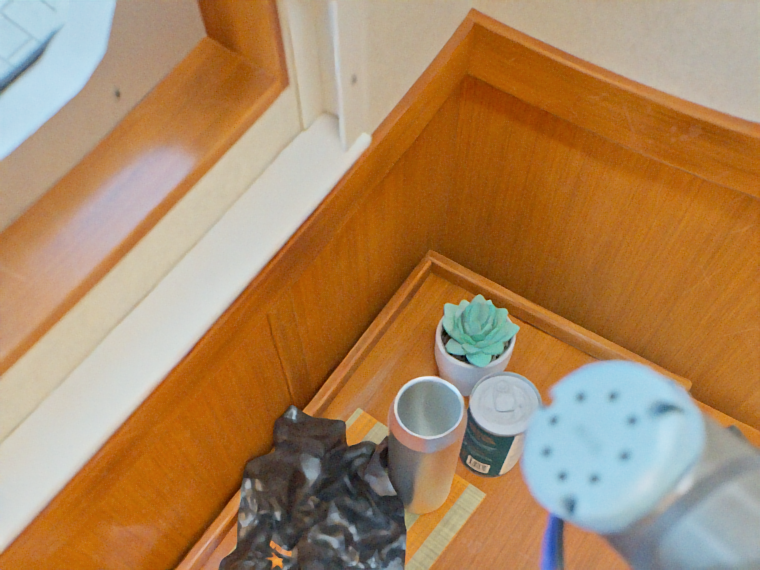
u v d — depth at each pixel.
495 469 0.633
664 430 0.213
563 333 0.701
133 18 0.372
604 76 0.538
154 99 0.394
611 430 0.225
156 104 0.393
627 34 0.519
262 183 0.426
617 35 0.523
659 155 0.558
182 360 0.449
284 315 0.546
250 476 0.618
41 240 0.359
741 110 0.516
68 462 0.356
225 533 0.628
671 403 0.218
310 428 0.637
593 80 0.542
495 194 0.700
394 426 0.499
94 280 0.356
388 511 0.624
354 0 0.369
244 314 0.482
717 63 0.504
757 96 0.506
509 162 0.658
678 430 0.213
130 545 0.541
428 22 0.519
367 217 0.594
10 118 0.354
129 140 0.384
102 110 0.378
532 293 0.789
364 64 0.403
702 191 0.573
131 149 0.381
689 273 0.643
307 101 0.427
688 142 0.539
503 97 0.608
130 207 0.367
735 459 0.220
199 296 0.395
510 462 0.627
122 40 0.372
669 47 0.511
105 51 0.366
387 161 0.549
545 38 0.551
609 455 0.224
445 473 0.550
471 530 0.636
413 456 0.508
